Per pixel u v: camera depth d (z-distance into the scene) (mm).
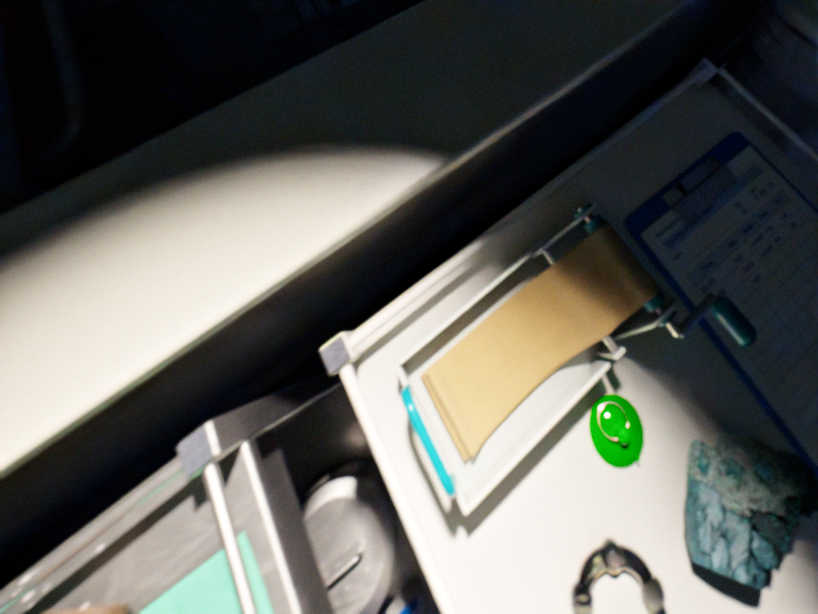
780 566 389
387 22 497
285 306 560
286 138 418
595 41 497
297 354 936
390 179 402
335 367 405
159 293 345
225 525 313
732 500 382
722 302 422
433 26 497
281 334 676
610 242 442
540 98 455
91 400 308
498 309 465
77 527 857
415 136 425
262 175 398
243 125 423
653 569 384
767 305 496
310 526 685
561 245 510
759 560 360
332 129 425
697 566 387
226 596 325
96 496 737
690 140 606
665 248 524
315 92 445
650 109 575
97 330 330
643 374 460
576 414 439
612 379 456
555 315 447
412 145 420
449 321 430
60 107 664
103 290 344
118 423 491
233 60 1569
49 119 623
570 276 441
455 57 476
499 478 371
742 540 366
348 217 382
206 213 378
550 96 459
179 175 394
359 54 472
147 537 340
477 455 407
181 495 354
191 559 335
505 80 464
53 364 318
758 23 775
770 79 829
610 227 452
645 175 576
